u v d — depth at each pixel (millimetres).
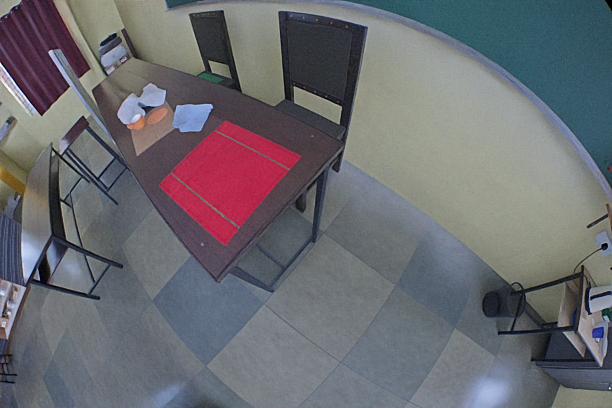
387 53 793
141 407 797
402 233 1394
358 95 1123
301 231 1425
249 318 1178
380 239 1382
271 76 1453
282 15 798
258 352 1081
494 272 1197
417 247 1343
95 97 959
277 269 1316
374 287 1243
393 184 1494
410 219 1439
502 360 851
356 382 973
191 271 1308
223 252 457
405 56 744
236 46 1374
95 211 1542
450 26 475
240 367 1033
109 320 1095
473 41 454
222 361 1046
